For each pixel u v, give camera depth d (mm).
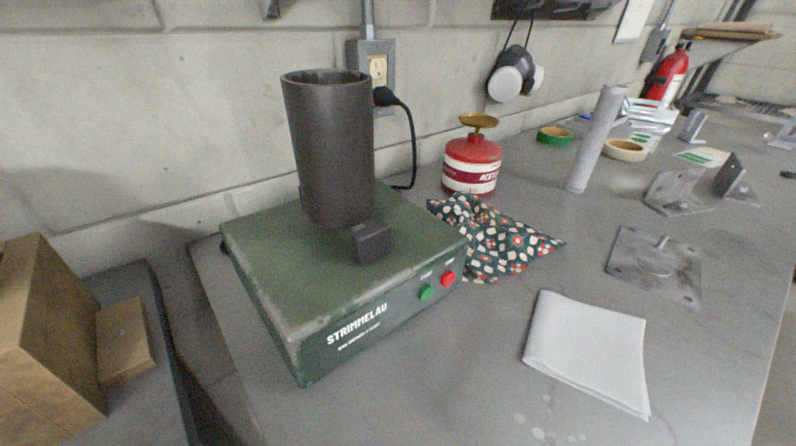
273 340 316
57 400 235
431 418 278
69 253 383
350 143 259
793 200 638
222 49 383
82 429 259
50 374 224
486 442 264
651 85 1405
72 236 379
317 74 284
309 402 285
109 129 353
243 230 345
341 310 263
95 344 307
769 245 508
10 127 306
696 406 295
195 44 365
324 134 249
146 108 364
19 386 215
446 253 330
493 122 555
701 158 804
